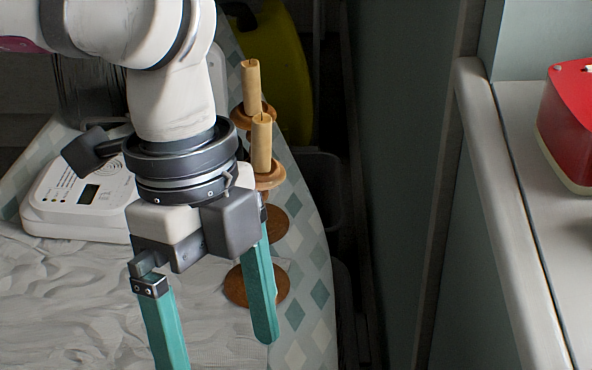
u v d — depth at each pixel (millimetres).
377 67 1672
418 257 1148
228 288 786
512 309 557
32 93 2149
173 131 512
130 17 482
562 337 536
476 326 790
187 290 794
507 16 680
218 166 528
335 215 1865
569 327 538
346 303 1592
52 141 950
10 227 853
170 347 549
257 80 734
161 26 477
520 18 682
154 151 566
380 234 1650
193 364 736
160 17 475
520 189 634
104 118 564
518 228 598
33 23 497
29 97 2157
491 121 682
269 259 619
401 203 1320
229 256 536
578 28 689
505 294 573
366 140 1940
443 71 942
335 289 1696
